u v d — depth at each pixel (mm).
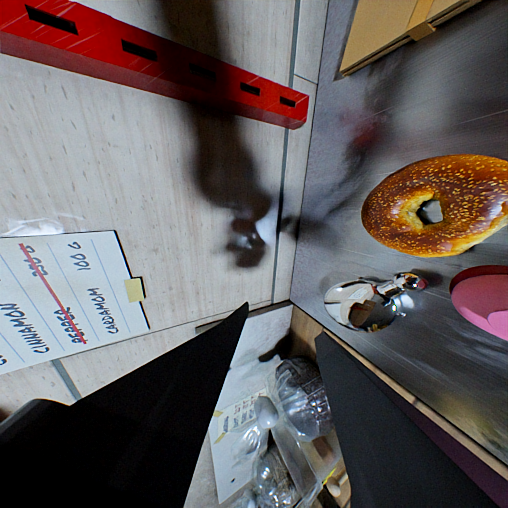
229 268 273
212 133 197
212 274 262
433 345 160
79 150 155
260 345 348
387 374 206
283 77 210
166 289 238
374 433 56
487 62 113
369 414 59
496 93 112
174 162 190
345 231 222
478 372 137
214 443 399
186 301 259
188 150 192
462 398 148
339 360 79
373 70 169
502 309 99
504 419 129
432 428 50
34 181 150
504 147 112
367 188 191
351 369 73
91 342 214
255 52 188
